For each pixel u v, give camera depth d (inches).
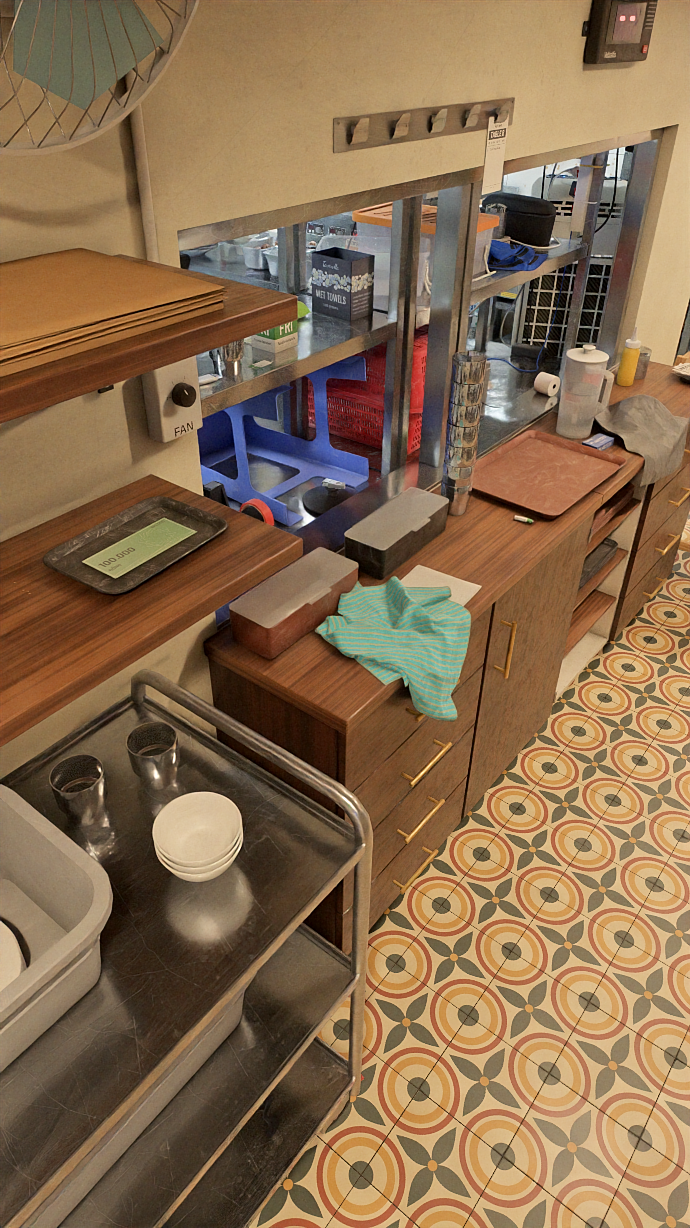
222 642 60.50
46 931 40.27
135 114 39.94
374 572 67.30
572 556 81.14
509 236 103.83
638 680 109.24
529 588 74.45
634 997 73.77
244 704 61.73
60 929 40.34
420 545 70.80
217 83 43.69
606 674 110.19
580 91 74.40
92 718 51.91
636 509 98.25
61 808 44.69
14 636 36.63
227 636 61.09
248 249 149.07
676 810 91.31
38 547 42.75
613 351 110.84
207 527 44.35
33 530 44.15
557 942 78.10
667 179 98.73
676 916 80.50
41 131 37.26
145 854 44.20
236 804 47.07
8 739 32.68
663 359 124.35
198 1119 45.48
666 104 90.36
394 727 61.78
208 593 39.50
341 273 74.55
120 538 43.34
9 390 27.06
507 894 82.33
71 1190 40.36
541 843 87.47
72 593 39.39
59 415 43.64
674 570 131.22
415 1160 63.08
